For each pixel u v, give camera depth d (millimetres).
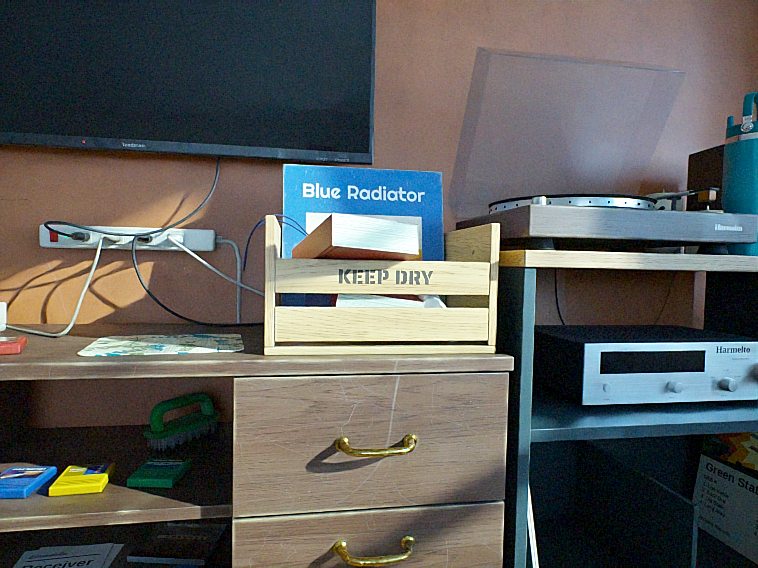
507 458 790
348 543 714
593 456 1161
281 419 689
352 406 706
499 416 746
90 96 967
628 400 873
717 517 1165
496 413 745
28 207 1023
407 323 739
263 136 1028
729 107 1303
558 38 1210
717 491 1176
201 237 1053
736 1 1291
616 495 1079
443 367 723
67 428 1017
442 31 1158
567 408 881
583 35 1221
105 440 954
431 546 737
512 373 777
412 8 1143
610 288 1267
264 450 687
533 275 745
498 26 1181
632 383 873
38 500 712
